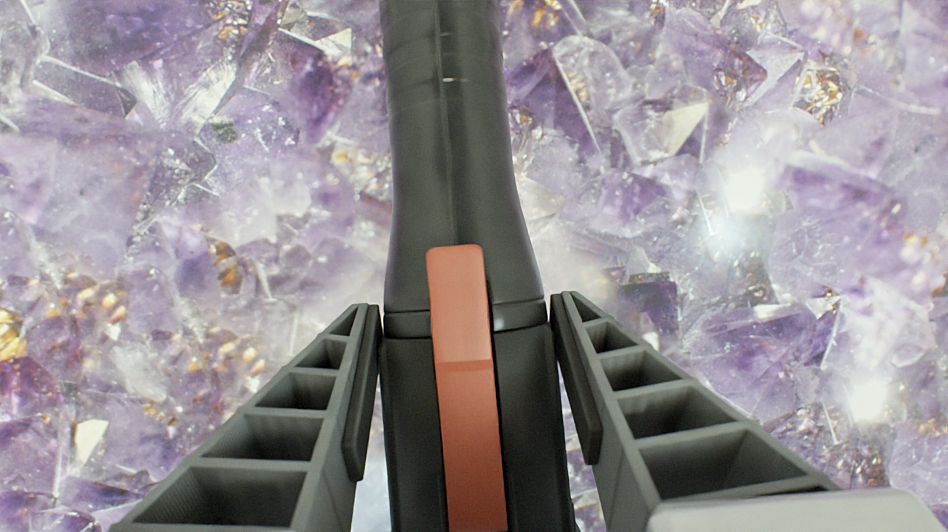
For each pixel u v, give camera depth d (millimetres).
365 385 81
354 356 83
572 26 276
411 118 92
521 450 83
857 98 288
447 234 87
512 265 89
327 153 273
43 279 268
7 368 269
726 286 290
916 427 302
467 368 79
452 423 79
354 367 83
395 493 89
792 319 293
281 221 273
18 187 265
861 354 297
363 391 79
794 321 293
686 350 291
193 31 265
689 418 75
